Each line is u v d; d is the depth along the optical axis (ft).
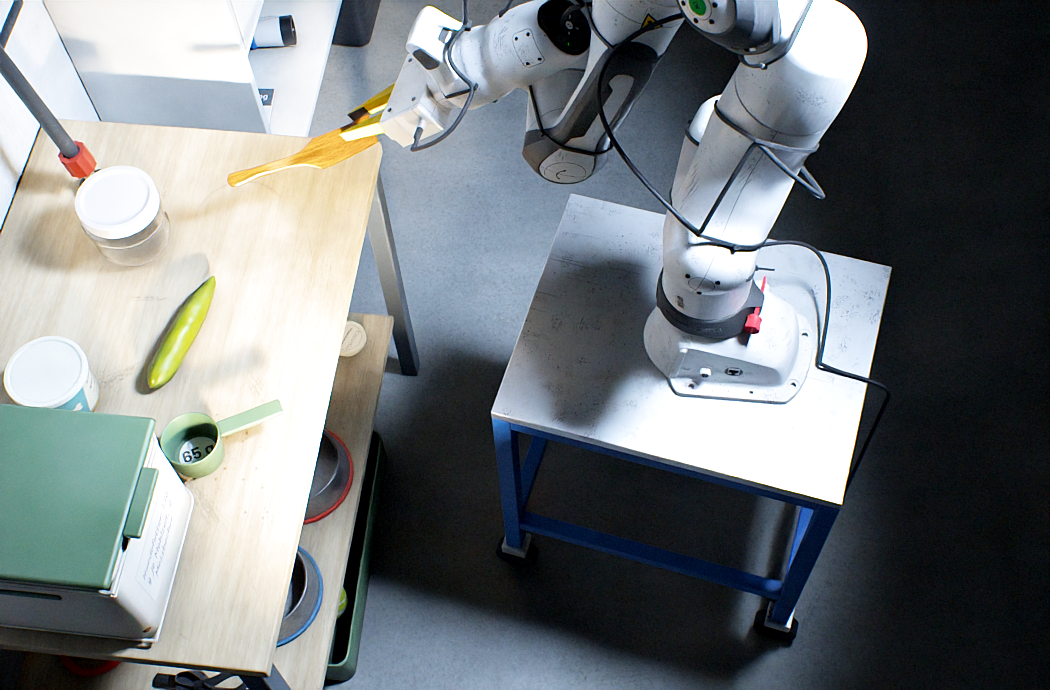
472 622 7.173
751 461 5.527
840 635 7.071
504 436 5.856
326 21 8.034
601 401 5.692
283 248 5.834
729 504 7.471
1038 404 7.724
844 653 7.022
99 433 4.650
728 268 4.619
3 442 4.645
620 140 8.806
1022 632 7.047
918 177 8.574
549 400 5.703
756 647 7.053
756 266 5.295
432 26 5.010
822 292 5.933
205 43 6.285
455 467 7.641
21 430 4.666
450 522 7.471
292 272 5.769
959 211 8.429
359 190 5.981
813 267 6.001
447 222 8.516
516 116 8.939
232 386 5.492
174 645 4.942
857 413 5.624
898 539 7.333
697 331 5.408
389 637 7.146
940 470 7.533
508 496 6.460
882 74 9.020
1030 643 7.016
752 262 4.686
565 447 7.683
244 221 5.915
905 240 8.331
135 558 4.636
